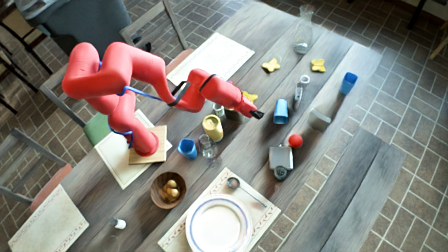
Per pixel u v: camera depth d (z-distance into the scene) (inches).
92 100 30.86
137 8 121.82
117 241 39.14
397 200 59.93
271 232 62.70
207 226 37.80
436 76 75.38
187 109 30.77
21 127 96.53
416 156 64.35
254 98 47.84
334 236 44.38
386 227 57.35
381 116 72.51
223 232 36.96
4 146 47.89
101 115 67.28
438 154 63.06
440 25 85.75
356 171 49.58
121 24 82.90
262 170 41.22
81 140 87.41
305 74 49.06
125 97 37.34
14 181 83.75
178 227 38.69
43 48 121.78
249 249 35.37
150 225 39.71
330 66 49.01
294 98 46.82
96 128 65.33
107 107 32.88
